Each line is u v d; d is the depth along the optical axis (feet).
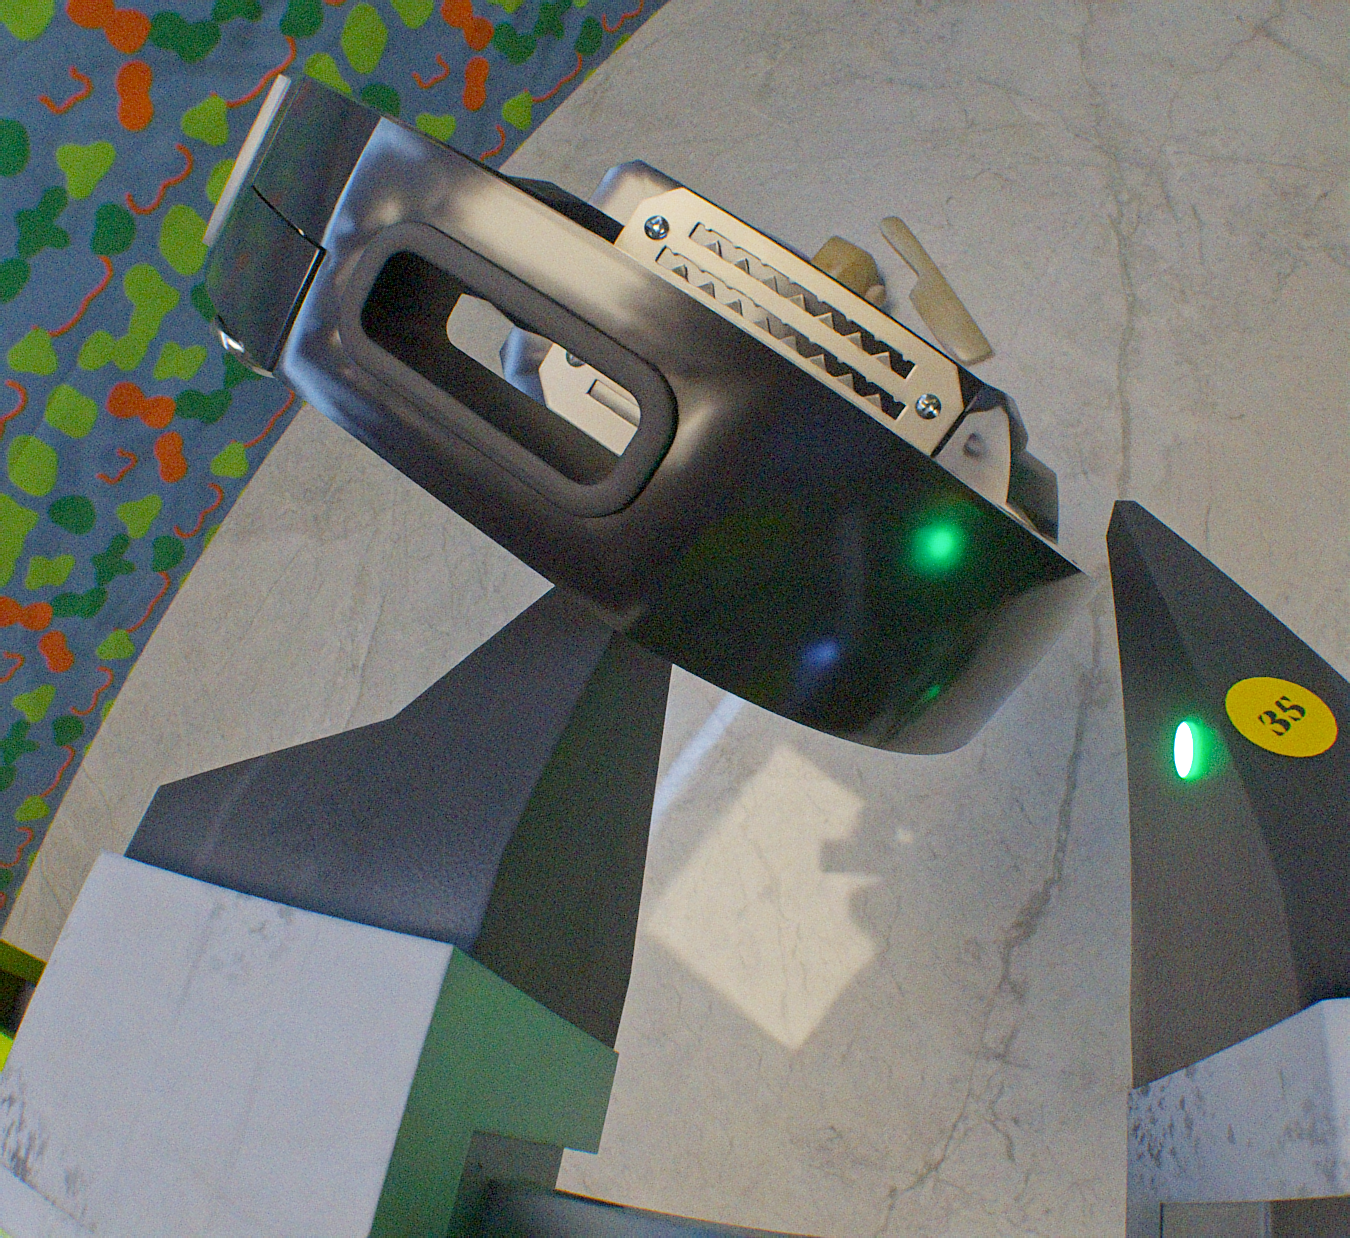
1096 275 1.312
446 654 1.495
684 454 0.214
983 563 0.236
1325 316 1.160
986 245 1.391
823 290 0.601
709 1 1.816
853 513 0.218
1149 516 0.261
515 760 0.198
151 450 1.530
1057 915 1.077
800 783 1.244
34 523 1.370
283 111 0.240
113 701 1.774
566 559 0.229
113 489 1.497
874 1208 1.026
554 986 0.197
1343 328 1.144
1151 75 1.385
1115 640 1.154
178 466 1.610
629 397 0.658
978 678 0.275
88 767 1.758
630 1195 1.132
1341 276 1.165
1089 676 1.153
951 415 0.605
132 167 1.150
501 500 0.229
